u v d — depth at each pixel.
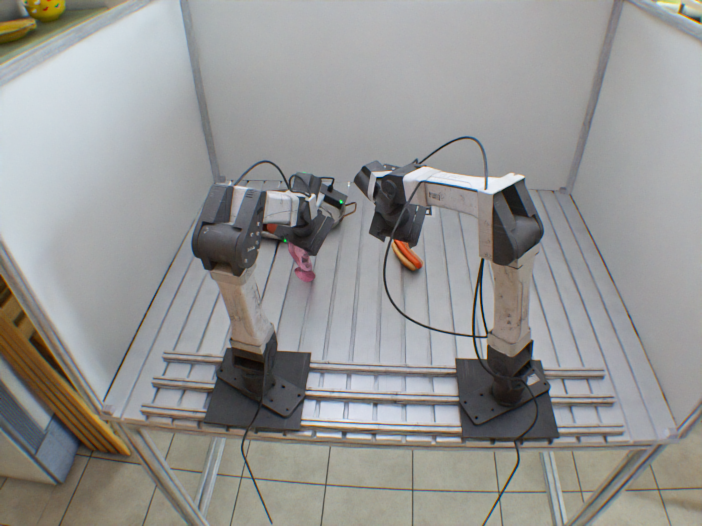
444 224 1.463
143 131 1.124
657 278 1.039
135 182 1.103
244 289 0.782
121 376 1.030
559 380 1.020
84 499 1.667
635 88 1.137
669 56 0.975
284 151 1.586
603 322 1.149
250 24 1.311
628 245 1.185
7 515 1.598
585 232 1.434
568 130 1.466
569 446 0.944
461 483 1.749
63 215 0.833
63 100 0.806
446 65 1.362
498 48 1.315
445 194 0.810
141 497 1.689
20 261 0.722
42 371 1.461
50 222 0.796
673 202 0.978
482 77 1.377
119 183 1.030
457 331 1.136
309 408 0.978
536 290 1.252
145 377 1.030
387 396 0.976
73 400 1.558
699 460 1.759
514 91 1.397
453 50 1.331
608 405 0.961
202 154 1.530
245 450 1.859
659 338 1.017
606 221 1.319
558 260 1.332
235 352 0.911
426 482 1.756
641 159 1.118
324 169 1.624
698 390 0.859
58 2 1.305
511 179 0.739
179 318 1.169
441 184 0.775
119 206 1.036
